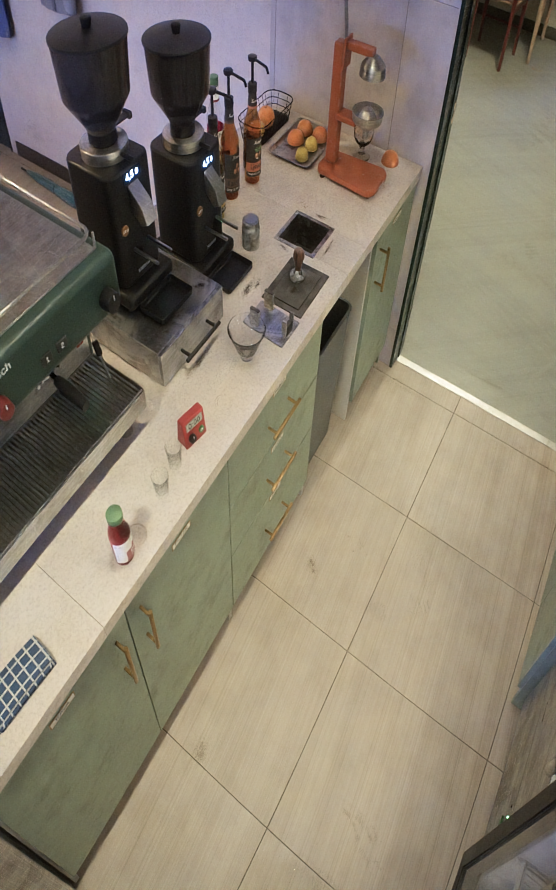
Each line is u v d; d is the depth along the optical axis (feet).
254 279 6.404
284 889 5.912
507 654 7.280
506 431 9.210
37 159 13.024
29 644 4.117
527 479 8.721
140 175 5.056
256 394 5.502
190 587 5.651
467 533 8.213
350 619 7.507
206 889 5.902
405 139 7.655
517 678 7.115
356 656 7.247
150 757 6.588
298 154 7.638
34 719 3.903
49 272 3.821
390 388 9.669
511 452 8.989
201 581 5.867
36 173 12.769
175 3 8.655
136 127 10.601
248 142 7.026
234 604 7.588
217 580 6.302
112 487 4.915
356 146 7.935
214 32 8.533
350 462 8.846
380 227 6.949
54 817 4.735
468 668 7.183
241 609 7.552
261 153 7.797
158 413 5.357
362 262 6.788
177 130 5.589
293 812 6.311
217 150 5.822
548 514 8.395
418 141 7.561
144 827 6.204
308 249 7.868
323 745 6.686
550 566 7.947
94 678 4.505
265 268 6.508
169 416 5.340
